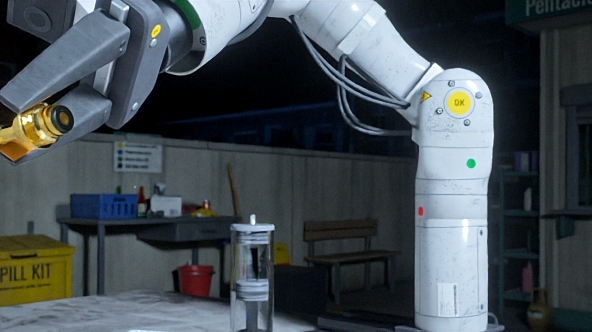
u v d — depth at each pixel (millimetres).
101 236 4078
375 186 7214
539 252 5509
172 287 5159
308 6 799
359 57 826
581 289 4920
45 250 3860
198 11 447
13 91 346
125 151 4837
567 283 4993
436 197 788
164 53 440
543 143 5131
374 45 821
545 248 5114
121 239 4815
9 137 368
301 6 594
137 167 4915
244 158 5741
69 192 4509
